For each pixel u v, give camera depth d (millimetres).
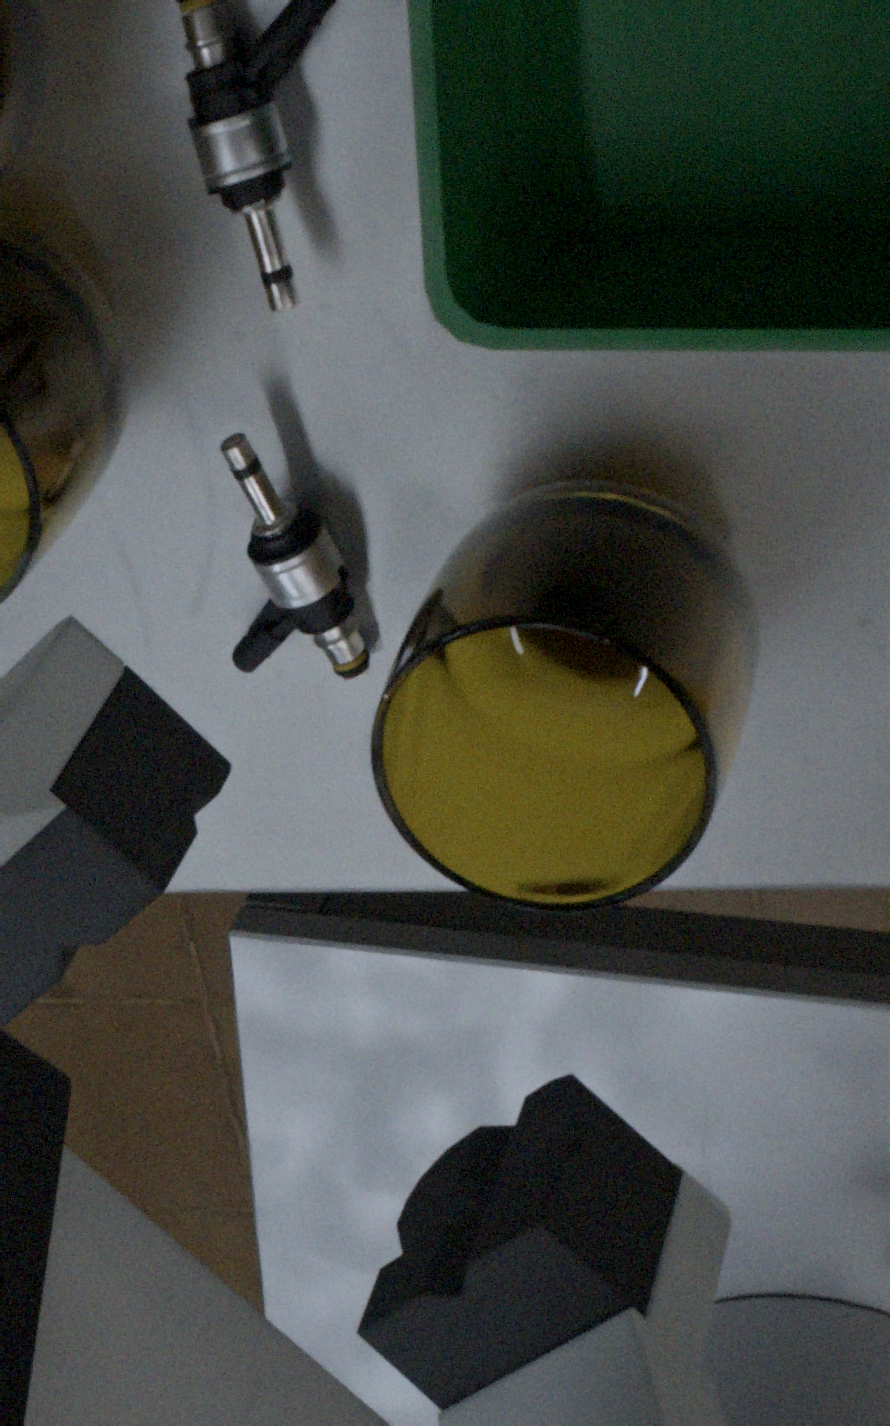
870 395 589
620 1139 174
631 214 582
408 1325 174
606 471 623
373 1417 135
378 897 822
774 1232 810
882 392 588
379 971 804
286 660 687
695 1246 173
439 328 616
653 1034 781
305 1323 908
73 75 611
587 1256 166
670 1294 168
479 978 791
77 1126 2041
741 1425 799
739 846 672
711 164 570
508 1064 807
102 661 167
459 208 557
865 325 532
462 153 553
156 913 1883
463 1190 179
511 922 803
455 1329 173
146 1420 124
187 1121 1995
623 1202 171
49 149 625
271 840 724
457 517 644
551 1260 166
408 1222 183
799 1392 800
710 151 569
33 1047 2006
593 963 779
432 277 557
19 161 629
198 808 168
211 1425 126
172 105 607
